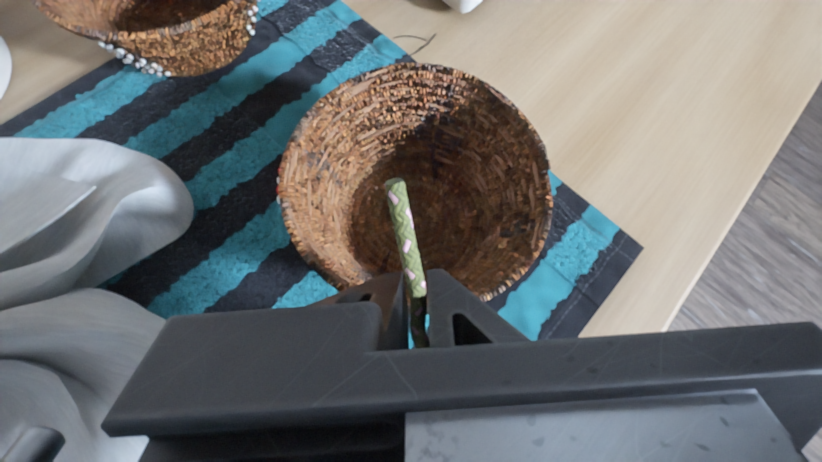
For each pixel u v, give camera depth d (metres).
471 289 0.129
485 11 0.223
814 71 0.232
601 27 0.228
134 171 0.162
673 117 0.211
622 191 0.193
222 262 0.159
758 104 0.220
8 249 0.126
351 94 0.145
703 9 0.240
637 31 0.229
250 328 0.057
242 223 0.165
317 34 0.201
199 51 0.166
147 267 0.156
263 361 0.052
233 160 0.174
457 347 0.052
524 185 0.146
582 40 0.223
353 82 0.143
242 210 0.167
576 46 0.221
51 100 0.176
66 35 0.192
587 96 0.210
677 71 0.222
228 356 0.053
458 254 0.167
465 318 0.091
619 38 0.226
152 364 0.053
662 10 0.237
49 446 0.052
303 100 0.187
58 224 0.150
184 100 0.182
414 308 0.099
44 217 0.136
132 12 0.191
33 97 0.180
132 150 0.170
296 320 0.058
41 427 0.052
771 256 1.100
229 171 0.172
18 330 0.111
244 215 0.167
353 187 0.169
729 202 0.197
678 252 0.185
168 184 0.155
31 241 0.143
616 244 0.179
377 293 0.086
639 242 0.185
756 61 0.230
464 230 0.171
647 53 0.224
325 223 0.142
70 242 0.141
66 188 0.146
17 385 0.128
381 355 0.052
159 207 0.154
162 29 0.142
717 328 0.051
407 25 0.214
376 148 0.167
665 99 0.215
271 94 0.187
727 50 0.231
